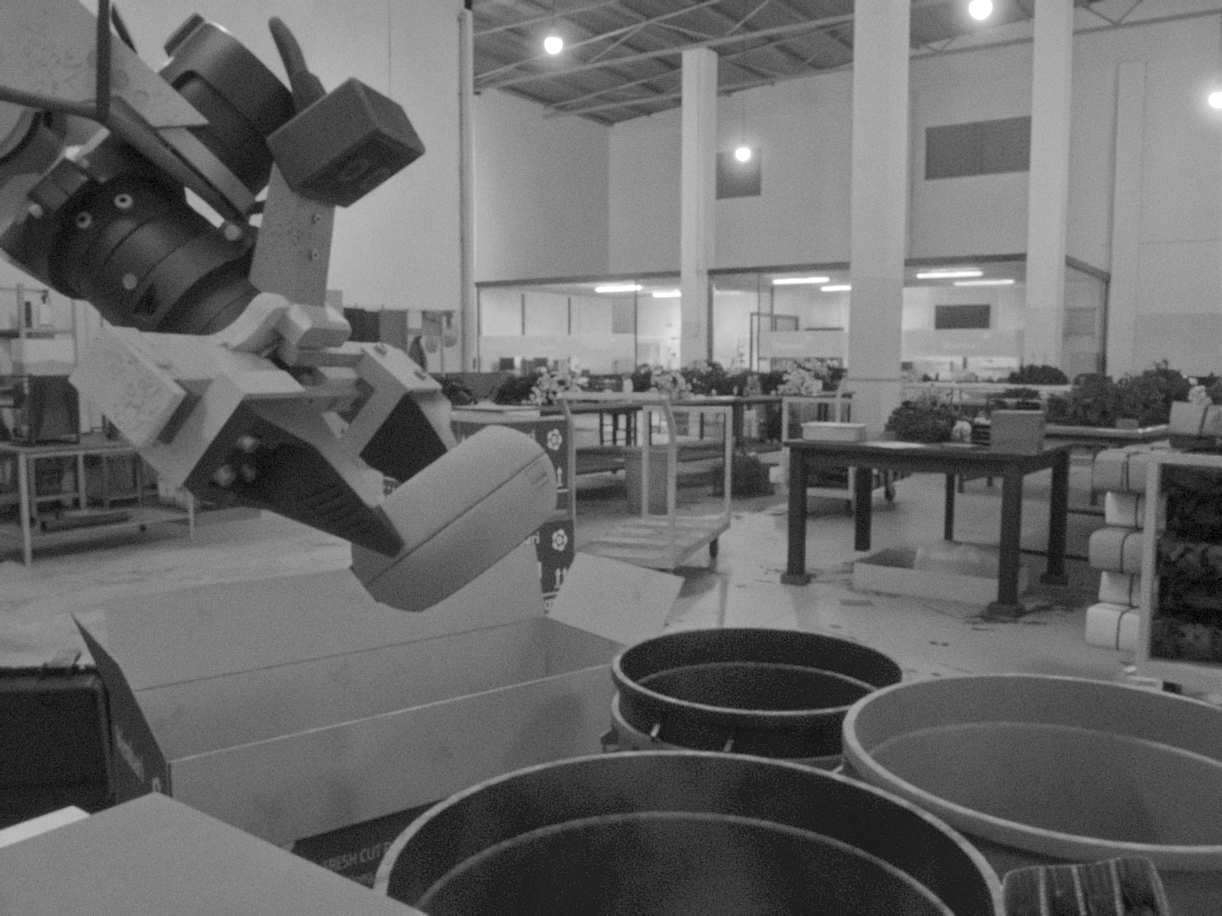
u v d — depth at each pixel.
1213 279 20.190
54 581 5.310
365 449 0.438
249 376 0.327
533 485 0.364
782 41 21.857
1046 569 5.653
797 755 1.542
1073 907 0.904
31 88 0.366
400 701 2.531
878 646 4.145
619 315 28.304
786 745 1.538
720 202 26.269
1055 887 0.939
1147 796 1.529
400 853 1.040
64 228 0.381
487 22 20.047
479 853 1.193
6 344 7.626
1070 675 3.752
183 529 6.948
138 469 6.832
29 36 0.364
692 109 20.134
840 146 24.338
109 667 1.865
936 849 1.094
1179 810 1.492
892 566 5.582
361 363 0.436
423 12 16.887
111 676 1.911
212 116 0.389
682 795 1.302
